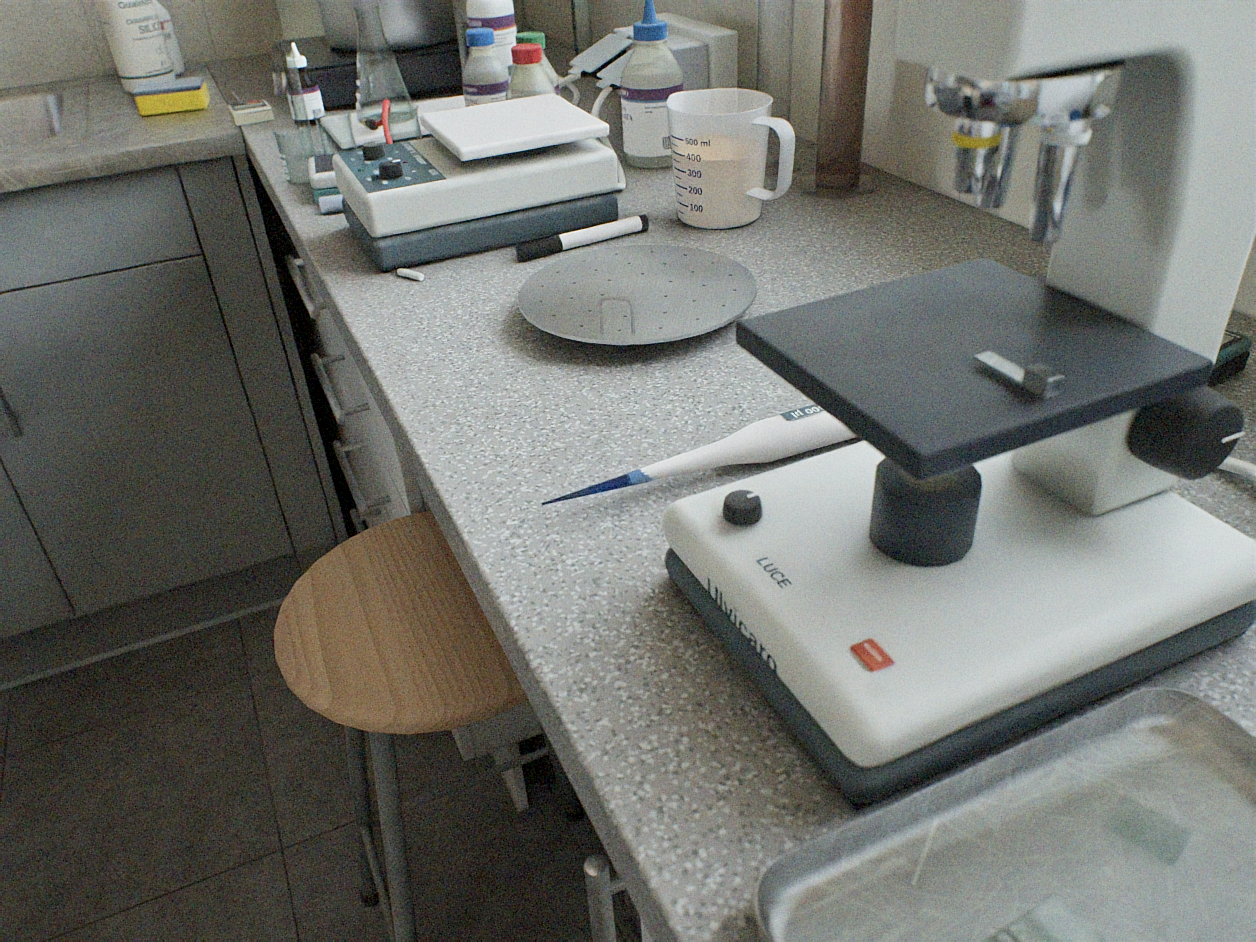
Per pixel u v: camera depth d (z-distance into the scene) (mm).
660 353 750
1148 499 480
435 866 1427
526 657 486
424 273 912
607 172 955
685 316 753
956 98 346
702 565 470
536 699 489
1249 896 359
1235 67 359
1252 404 642
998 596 428
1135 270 410
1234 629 454
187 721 1691
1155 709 424
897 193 1025
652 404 685
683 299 779
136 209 1430
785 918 361
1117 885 365
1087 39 324
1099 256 425
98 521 1635
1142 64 364
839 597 433
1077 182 425
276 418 1677
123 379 1540
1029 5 308
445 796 1530
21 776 1610
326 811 1519
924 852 381
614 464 624
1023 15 309
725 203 947
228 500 1714
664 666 473
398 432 705
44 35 1757
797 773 417
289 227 1104
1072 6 315
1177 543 451
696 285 801
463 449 650
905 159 1061
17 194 1358
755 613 433
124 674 1797
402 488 1147
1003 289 450
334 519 1822
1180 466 426
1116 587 429
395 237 904
